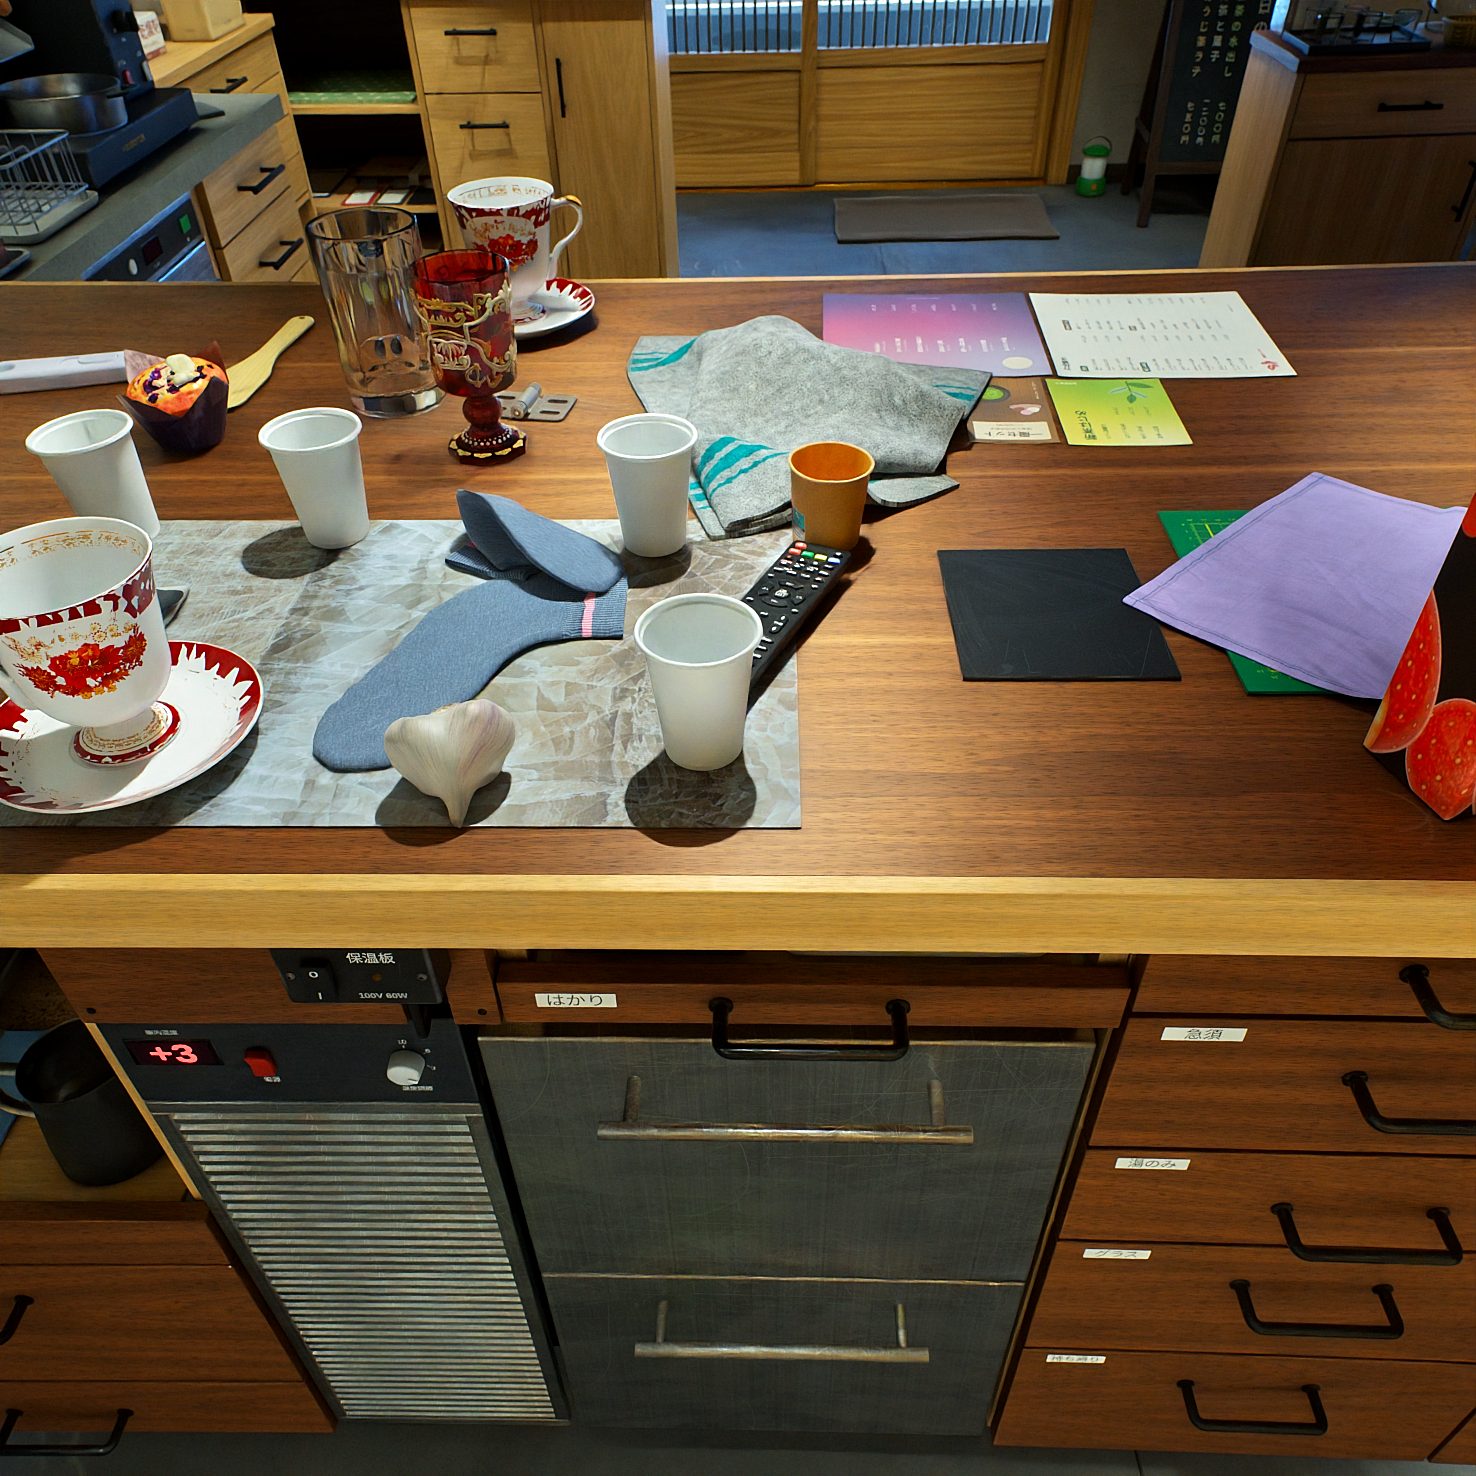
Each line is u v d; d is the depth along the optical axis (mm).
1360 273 1251
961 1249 923
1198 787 654
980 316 1189
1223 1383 1067
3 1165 976
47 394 1091
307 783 671
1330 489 902
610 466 810
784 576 793
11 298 1282
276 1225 942
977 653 749
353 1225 940
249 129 2280
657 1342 968
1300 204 2904
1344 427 983
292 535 885
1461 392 1026
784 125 4677
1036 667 736
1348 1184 841
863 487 822
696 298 1249
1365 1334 910
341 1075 799
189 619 801
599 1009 734
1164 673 729
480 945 635
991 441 980
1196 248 4134
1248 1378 1058
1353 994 703
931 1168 846
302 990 679
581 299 1211
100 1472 1270
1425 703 625
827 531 835
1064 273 1277
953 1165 842
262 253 2382
